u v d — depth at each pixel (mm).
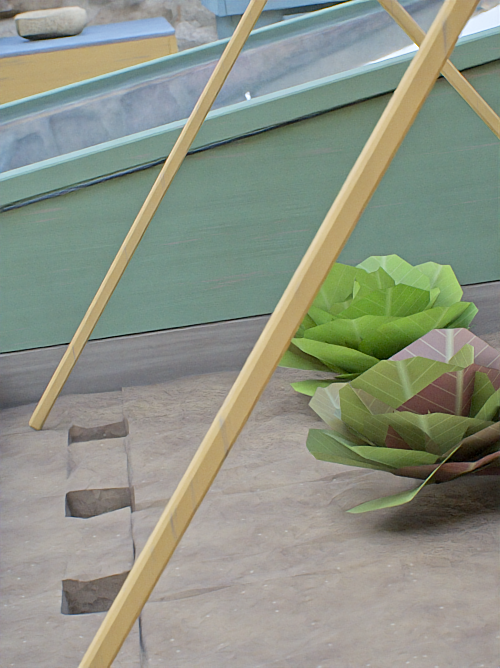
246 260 1541
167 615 1033
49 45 3503
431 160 1535
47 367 1547
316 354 1370
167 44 3494
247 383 727
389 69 1500
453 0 694
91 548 1174
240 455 1329
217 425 732
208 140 1499
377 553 1088
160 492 1261
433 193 1543
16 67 3473
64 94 2193
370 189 710
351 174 715
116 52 3487
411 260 1558
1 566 1158
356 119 1517
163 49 3496
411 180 1538
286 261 1545
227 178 1519
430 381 1121
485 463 1138
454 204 1548
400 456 1097
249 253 1539
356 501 1189
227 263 1540
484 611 986
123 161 1496
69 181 1495
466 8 694
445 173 1539
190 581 1091
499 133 1448
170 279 1538
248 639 991
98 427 1462
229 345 1561
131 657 988
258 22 3532
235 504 1211
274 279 1548
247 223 1532
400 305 1387
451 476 1133
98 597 1117
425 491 1193
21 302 1529
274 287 1550
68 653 999
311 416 1397
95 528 1206
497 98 1526
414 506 1163
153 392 1528
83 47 3479
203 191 1520
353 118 1517
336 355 1361
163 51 3497
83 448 1397
